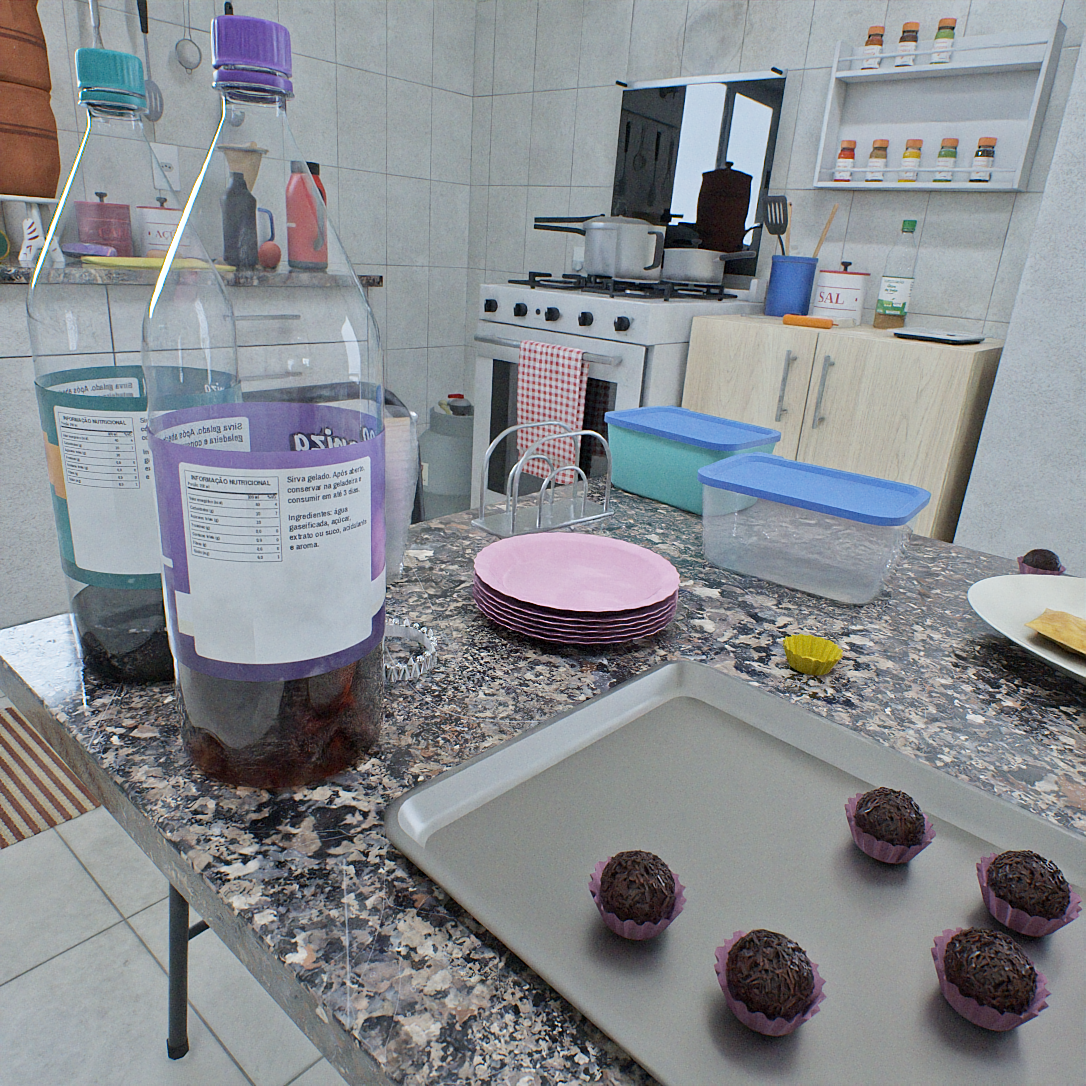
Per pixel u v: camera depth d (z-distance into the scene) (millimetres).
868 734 477
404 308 3034
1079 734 493
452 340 3254
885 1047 284
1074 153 1515
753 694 481
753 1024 282
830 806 409
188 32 2231
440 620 581
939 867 372
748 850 374
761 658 559
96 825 1425
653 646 565
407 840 342
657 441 861
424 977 301
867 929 334
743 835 384
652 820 390
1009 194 1961
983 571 752
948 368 1710
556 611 548
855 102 2138
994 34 1907
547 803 396
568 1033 283
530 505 850
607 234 2418
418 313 3089
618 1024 267
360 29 2600
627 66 2558
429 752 432
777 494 647
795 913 340
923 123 2044
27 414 1680
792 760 444
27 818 1422
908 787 420
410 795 370
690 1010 293
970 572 747
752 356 1997
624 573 625
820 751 450
